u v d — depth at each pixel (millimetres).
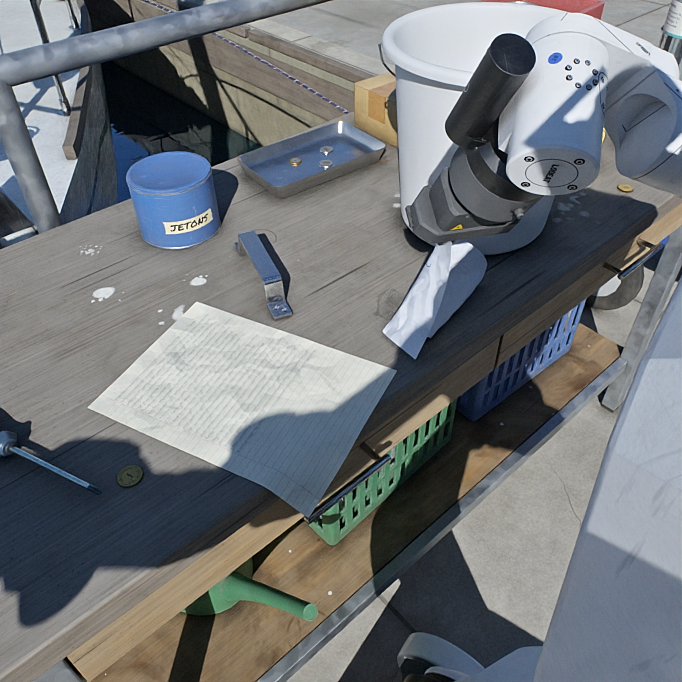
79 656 618
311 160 1132
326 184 1083
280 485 641
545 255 920
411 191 902
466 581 1402
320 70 3722
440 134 794
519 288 864
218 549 693
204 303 851
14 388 741
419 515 1302
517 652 525
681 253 1377
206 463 658
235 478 643
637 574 109
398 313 789
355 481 754
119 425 697
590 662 129
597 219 988
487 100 459
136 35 949
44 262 927
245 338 797
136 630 664
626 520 111
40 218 995
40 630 534
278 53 3952
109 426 696
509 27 917
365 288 870
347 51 3937
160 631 1137
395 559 1234
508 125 472
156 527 604
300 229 981
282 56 3936
